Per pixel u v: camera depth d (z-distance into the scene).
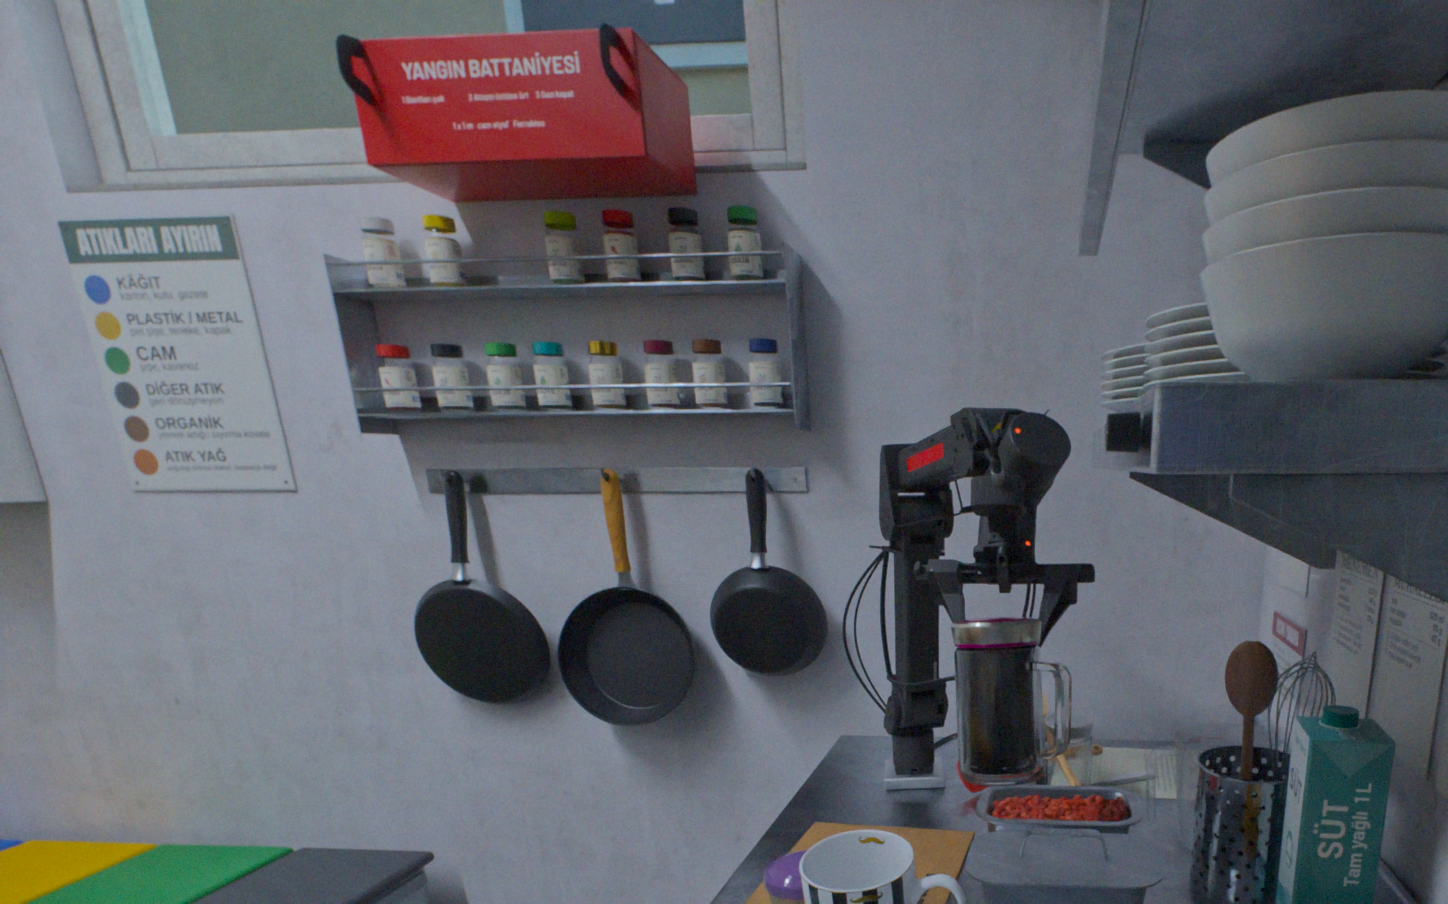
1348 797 0.733
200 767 1.617
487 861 1.634
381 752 1.581
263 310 1.363
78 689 1.585
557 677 1.513
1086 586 1.402
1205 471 0.400
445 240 1.260
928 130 1.226
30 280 1.373
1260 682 0.777
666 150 1.166
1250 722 0.803
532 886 1.643
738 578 1.361
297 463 1.432
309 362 1.382
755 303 1.310
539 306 1.332
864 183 1.252
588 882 1.632
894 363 1.322
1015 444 0.766
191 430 1.424
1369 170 0.371
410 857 1.553
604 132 1.103
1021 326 1.294
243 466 1.436
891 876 0.771
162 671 1.563
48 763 1.637
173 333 1.379
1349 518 0.429
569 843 1.610
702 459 1.384
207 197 1.318
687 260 1.241
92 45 1.322
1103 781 1.212
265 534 1.472
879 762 1.318
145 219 1.330
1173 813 1.122
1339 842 0.746
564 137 1.107
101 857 1.559
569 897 1.645
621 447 1.388
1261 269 0.403
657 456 1.388
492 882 1.647
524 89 1.094
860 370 1.328
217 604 1.517
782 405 1.348
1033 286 1.277
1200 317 0.570
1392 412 0.386
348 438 1.414
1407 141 0.364
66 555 1.509
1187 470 0.400
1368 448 0.391
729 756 1.535
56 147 1.316
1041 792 0.943
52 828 1.680
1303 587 1.152
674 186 1.228
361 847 1.644
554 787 1.578
